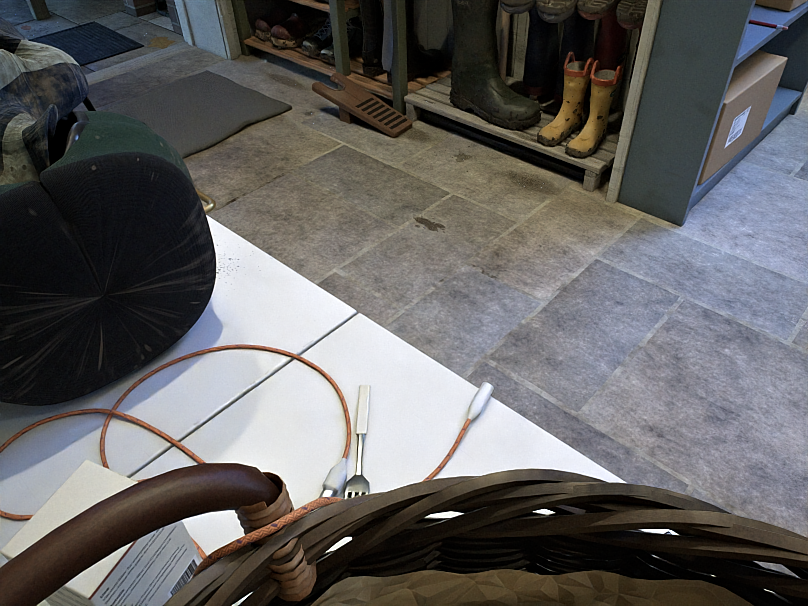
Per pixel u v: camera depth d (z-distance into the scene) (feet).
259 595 0.884
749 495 3.486
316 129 6.826
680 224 5.319
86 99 2.631
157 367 2.149
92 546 0.755
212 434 1.937
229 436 1.929
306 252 5.225
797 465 3.616
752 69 5.277
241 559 0.877
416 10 7.607
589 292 4.758
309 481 1.806
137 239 1.816
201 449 1.897
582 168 6.053
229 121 6.903
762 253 5.039
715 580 0.975
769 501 3.456
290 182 6.042
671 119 4.908
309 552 0.898
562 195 5.738
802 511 3.407
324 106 7.236
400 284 4.891
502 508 0.952
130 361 2.023
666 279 4.841
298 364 2.140
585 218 5.463
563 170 5.973
